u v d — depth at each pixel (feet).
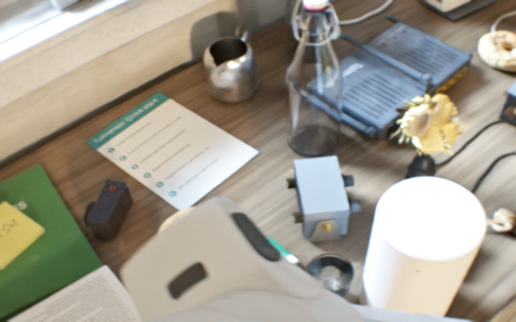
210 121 2.994
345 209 2.367
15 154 2.986
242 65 2.873
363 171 2.747
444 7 3.353
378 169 2.749
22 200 2.712
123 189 2.585
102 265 2.477
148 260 0.948
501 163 2.727
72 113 3.053
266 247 0.923
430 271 1.800
